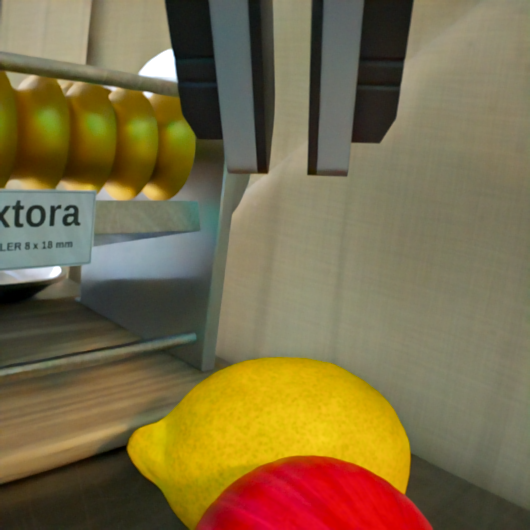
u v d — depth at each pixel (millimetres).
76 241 263
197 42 83
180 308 352
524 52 321
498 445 354
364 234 407
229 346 498
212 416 193
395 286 398
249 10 75
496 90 336
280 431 185
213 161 323
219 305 339
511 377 345
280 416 187
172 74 358
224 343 501
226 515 134
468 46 345
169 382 322
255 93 85
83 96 276
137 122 288
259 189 467
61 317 399
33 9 697
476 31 342
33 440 246
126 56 590
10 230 239
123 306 394
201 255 335
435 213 372
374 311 411
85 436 256
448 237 368
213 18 76
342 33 76
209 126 95
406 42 81
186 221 325
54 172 259
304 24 471
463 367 370
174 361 352
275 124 517
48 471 246
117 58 598
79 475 246
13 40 728
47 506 223
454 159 359
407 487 270
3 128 236
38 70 237
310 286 440
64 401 284
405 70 382
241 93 85
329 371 210
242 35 78
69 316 403
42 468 242
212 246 328
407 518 137
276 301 461
